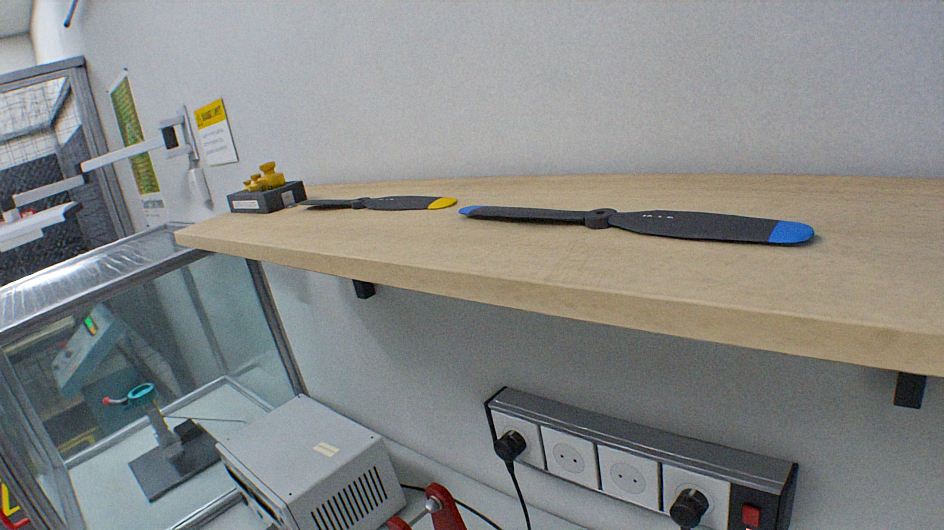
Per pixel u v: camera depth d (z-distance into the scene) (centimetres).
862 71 35.7
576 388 70.5
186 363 250.4
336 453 83.8
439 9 61.1
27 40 319.0
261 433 92.7
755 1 39.1
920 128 34.3
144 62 139.1
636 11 46.2
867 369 43.7
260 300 102.9
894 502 45.4
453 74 63.8
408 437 108.6
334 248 46.8
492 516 86.8
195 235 71.3
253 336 152.4
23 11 276.9
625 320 27.6
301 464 82.2
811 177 39.9
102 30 163.0
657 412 62.8
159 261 86.0
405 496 95.2
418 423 103.2
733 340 23.8
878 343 19.2
